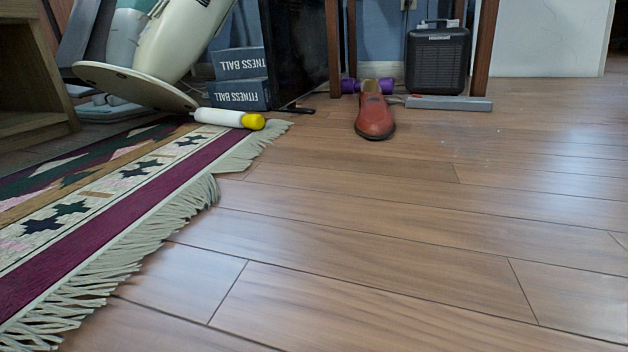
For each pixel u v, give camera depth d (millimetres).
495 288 200
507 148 430
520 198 304
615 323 174
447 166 381
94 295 207
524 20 995
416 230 261
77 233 258
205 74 1373
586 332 169
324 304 193
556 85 862
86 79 539
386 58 1105
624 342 163
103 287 214
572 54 972
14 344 165
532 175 349
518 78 1001
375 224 272
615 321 175
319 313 187
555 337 167
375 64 1117
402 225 269
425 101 649
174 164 398
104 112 635
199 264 232
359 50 1125
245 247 248
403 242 247
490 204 295
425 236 253
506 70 1041
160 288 211
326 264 227
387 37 1076
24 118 536
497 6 607
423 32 715
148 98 599
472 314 183
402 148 444
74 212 291
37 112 580
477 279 208
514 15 1001
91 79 534
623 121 527
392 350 164
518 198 304
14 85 581
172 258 239
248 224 279
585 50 959
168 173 371
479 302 191
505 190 320
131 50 723
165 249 250
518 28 1005
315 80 796
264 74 725
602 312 181
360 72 1142
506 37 1021
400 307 189
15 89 585
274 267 226
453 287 202
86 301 191
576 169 360
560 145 433
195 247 251
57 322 180
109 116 634
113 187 340
